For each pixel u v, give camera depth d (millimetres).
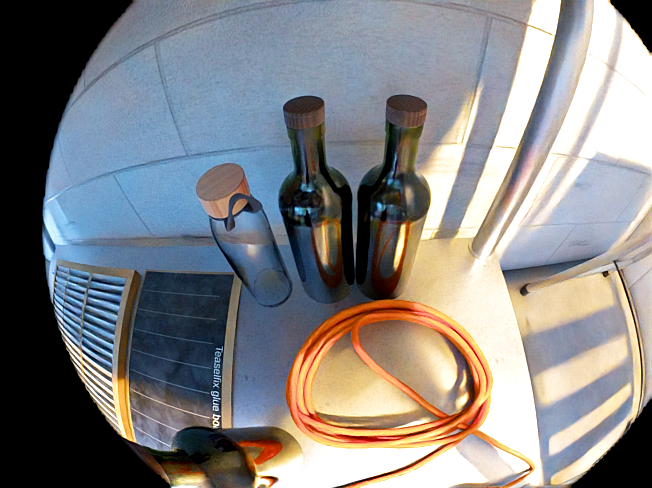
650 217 570
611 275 716
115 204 401
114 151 309
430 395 317
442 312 395
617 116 326
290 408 271
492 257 458
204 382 297
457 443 265
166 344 320
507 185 342
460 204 496
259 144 363
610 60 240
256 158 381
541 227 579
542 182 461
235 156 373
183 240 515
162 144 329
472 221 539
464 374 335
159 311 352
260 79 287
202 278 401
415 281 426
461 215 521
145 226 467
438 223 535
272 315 379
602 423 388
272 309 385
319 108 195
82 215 400
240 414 281
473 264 448
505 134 376
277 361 337
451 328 364
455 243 474
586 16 133
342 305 397
